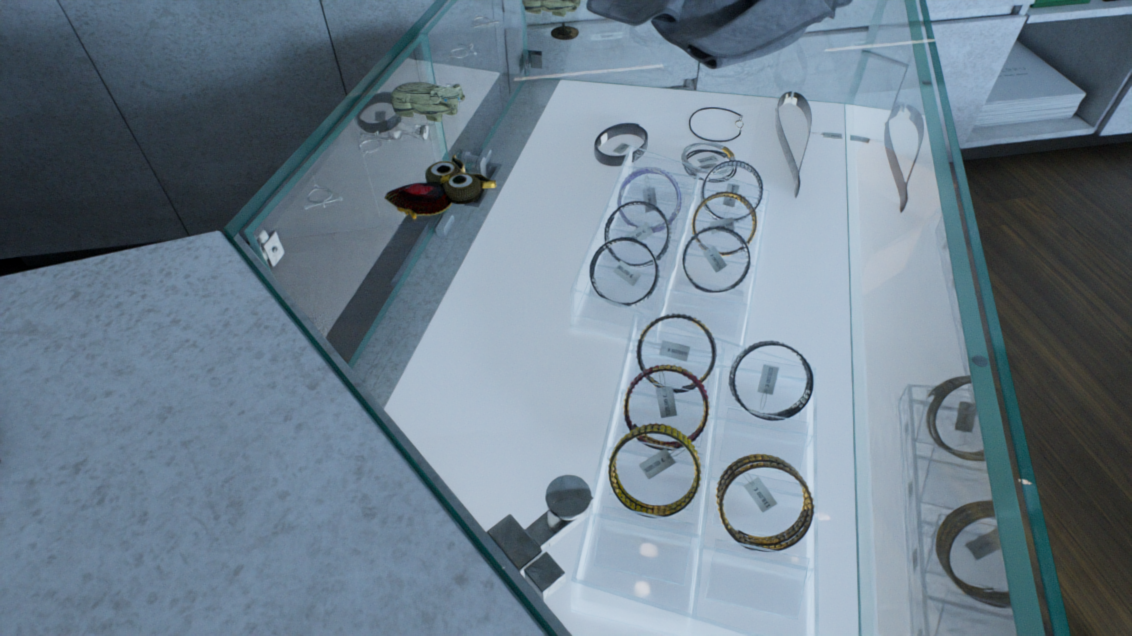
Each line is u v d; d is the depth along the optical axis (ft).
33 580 0.820
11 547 0.849
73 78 4.613
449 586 0.809
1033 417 4.674
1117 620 3.761
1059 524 4.145
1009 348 5.093
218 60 4.685
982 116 6.506
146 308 1.129
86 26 4.391
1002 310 5.357
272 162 5.321
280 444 0.946
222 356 1.056
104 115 4.833
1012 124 6.634
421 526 0.861
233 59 4.696
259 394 1.005
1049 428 4.612
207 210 5.541
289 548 0.844
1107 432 4.585
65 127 4.849
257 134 5.130
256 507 0.882
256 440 0.951
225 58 4.683
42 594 0.809
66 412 0.988
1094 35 6.446
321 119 5.126
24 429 0.968
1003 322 5.271
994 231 6.003
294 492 0.896
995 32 5.541
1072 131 6.558
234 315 1.115
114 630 0.780
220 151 5.181
